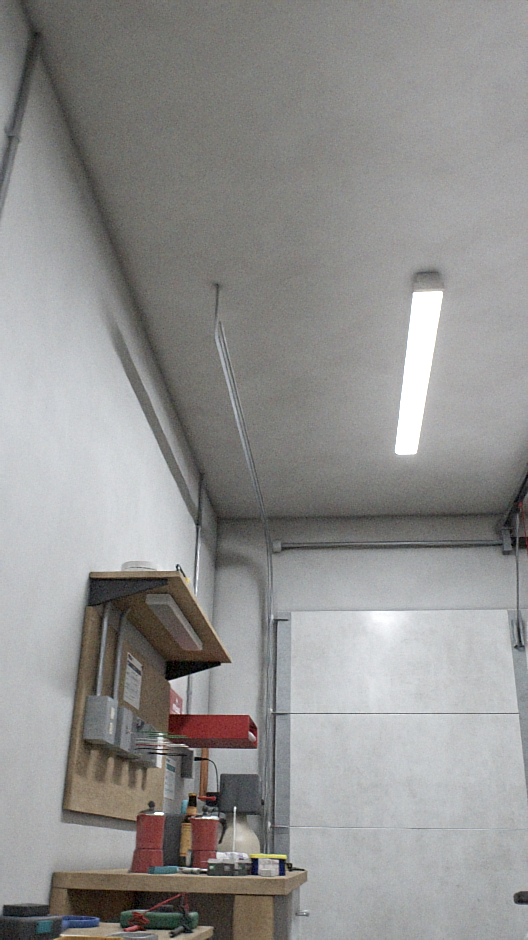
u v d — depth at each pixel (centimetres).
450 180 229.0
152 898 248.1
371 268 264.3
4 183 167.7
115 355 256.8
